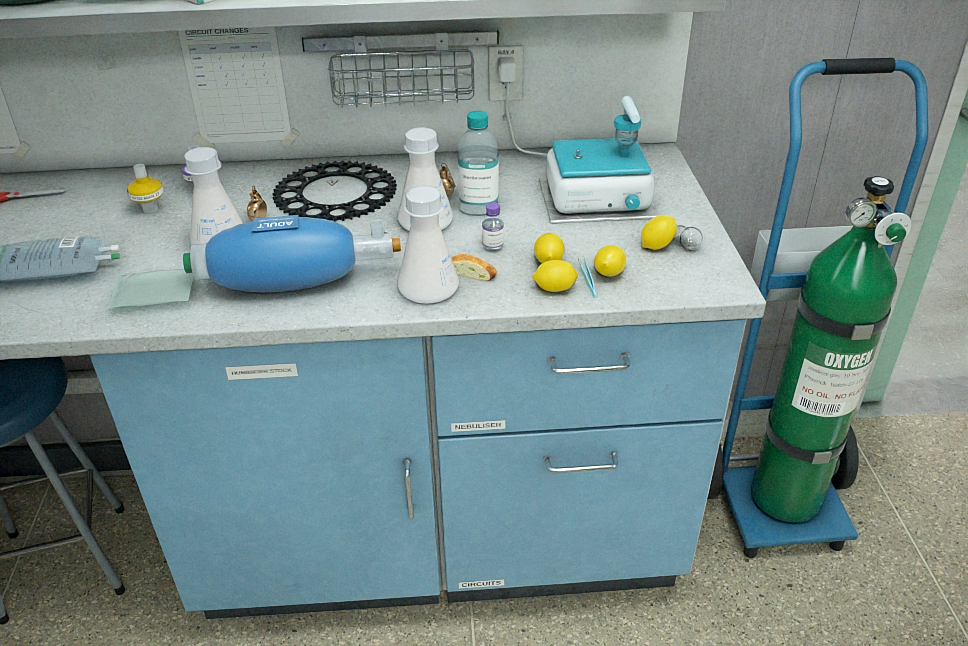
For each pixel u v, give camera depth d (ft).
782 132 6.317
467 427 5.199
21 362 5.891
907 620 6.463
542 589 6.623
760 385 7.851
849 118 6.289
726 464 7.289
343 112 5.944
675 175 5.875
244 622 6.512
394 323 4.603
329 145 6.084
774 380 7.827
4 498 7.496
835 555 6.950
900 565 6.861
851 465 7.102
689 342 4.932
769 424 6.605
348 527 5.669
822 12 5.791
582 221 5.390
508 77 5.707
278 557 5.801
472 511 5.667
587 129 6.164
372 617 6.542
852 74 6.080
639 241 5.212
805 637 6.365
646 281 4.877
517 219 5.428
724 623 6.470
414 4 4.678
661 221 5.013
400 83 5.851
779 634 6.388
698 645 6.327
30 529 7.225
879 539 7.070
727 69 5.989
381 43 5.569
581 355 4.927
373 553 5.851
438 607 6.608
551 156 5.555
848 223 6.850
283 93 5.823
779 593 6.672
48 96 5.706
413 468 5.379
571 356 4.926
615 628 6.448
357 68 5.764
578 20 5.683
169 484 5.301
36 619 6.531
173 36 5.537
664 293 4.783
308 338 4.616
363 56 5.595
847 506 7.352
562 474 5.519
